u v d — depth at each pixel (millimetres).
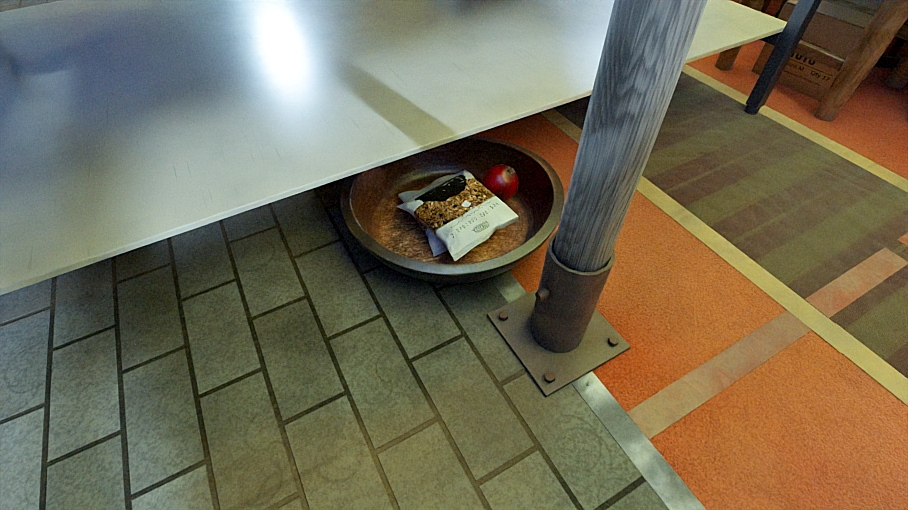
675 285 856
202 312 832
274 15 1185
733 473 633
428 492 624
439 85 920
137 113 870
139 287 873
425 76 946
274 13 1195
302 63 997
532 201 953
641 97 412
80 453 664
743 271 874
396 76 949
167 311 834
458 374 741
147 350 780
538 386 722
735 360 749
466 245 834
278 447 667
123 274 896
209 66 996
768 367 740
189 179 730
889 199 1006
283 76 958
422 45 1046
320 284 871
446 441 670
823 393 708
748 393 711
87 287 875
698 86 1352
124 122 849
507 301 836
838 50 1201
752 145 1149
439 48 1034
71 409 710
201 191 710
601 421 684
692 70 1418
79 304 848
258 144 792
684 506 605
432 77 943
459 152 1028
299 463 652
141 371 753
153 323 817
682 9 356
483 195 888
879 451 648
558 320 690
